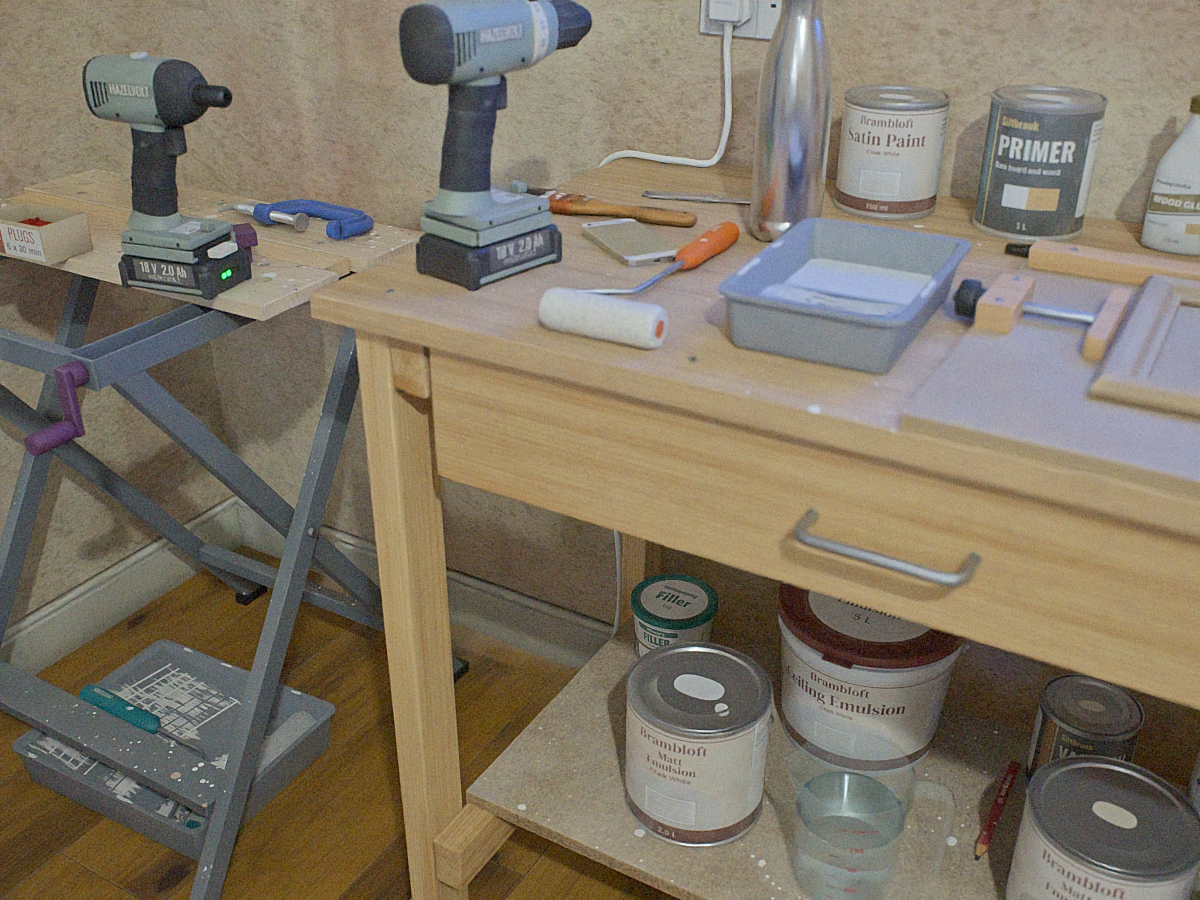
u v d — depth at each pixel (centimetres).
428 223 106.1
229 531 224.1
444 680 126.7
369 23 165.6
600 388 92.1
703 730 121.8
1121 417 79.8
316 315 104.8
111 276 134.7
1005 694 157.1
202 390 212.3
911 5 128.2
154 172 123.0
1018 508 79.9
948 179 133.7
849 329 87.4
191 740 174.4
